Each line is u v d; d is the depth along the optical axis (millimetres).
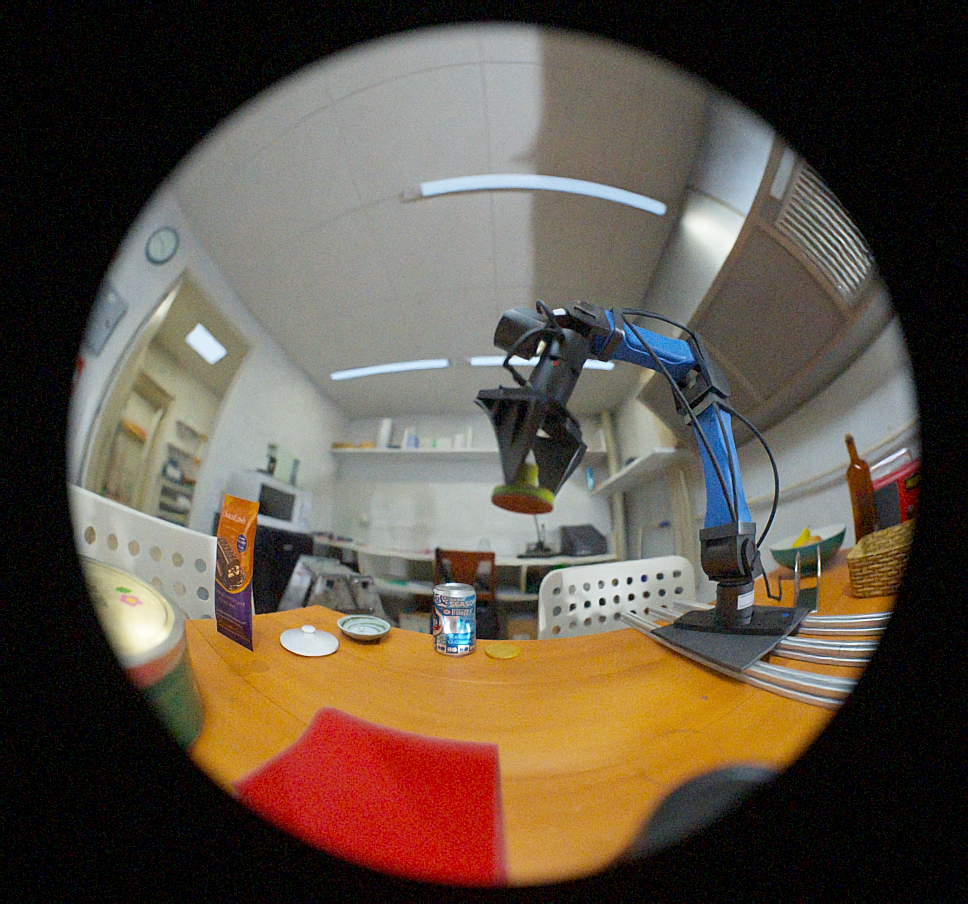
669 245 698
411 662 244
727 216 287
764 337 369
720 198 259
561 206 685
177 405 1286
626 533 2004
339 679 157
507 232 846
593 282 1071
